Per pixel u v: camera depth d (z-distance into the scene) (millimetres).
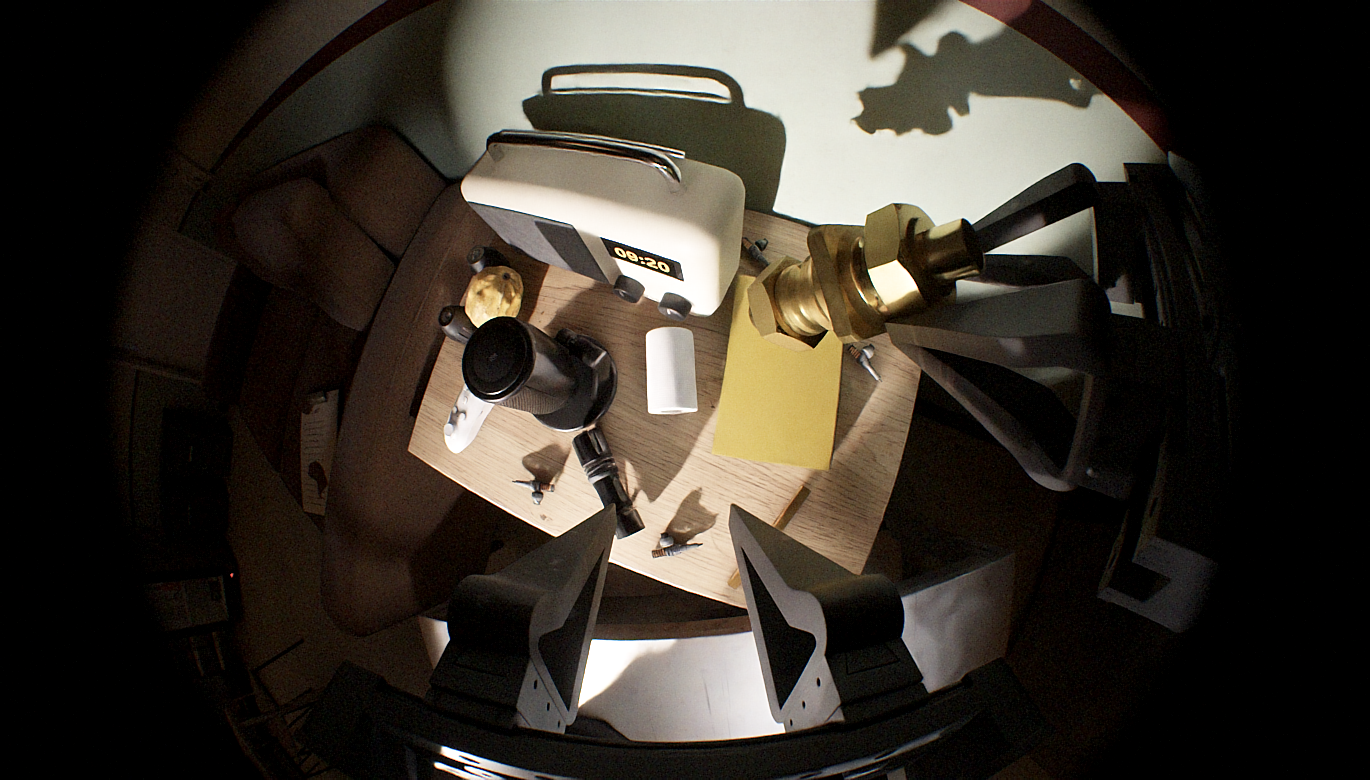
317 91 227
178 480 807
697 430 354
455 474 378
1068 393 390
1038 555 718
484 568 767
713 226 225
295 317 690
